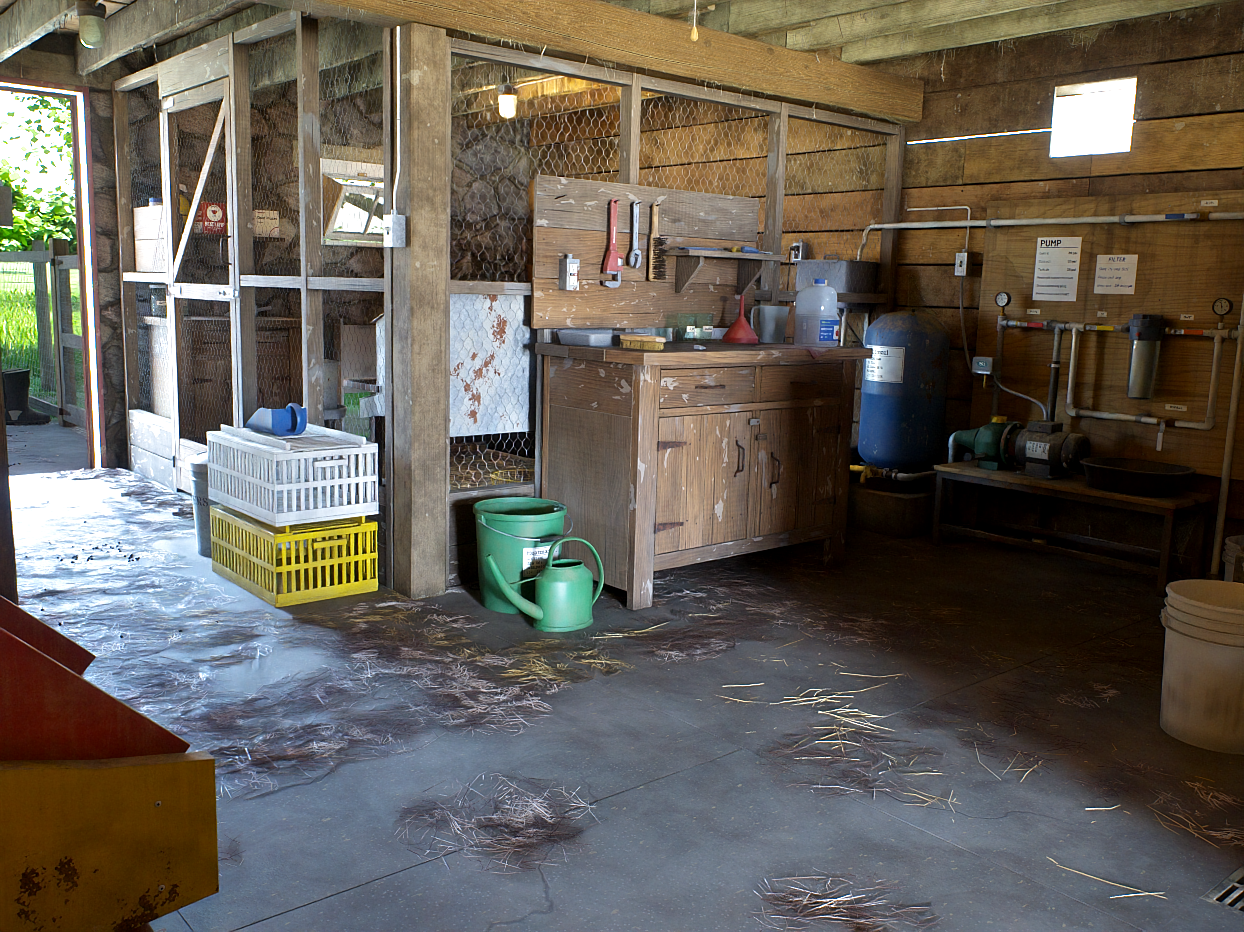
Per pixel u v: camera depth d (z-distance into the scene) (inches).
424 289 143.76
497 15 144.16
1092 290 182.24
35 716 62.87
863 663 128.92
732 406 154.21
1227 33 164.66
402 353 145.85
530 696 115.33
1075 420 186.35
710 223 177.63
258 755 99.09
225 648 127.82
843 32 175.31
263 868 80.37
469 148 287.81
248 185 184.76
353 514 149.65
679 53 165.28
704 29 167.74
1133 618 149.96
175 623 135.98
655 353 140.81
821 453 168.45
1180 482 163.56
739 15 173.49
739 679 122.42
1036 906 78.25
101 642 128.52
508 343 160.58
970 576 170.74
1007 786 97.41
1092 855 85.69
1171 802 95.06
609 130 273.57
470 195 289.47
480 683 118.55
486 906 76.28
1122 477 164.74
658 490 147.30
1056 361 184.83
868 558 180.56
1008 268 193.40
